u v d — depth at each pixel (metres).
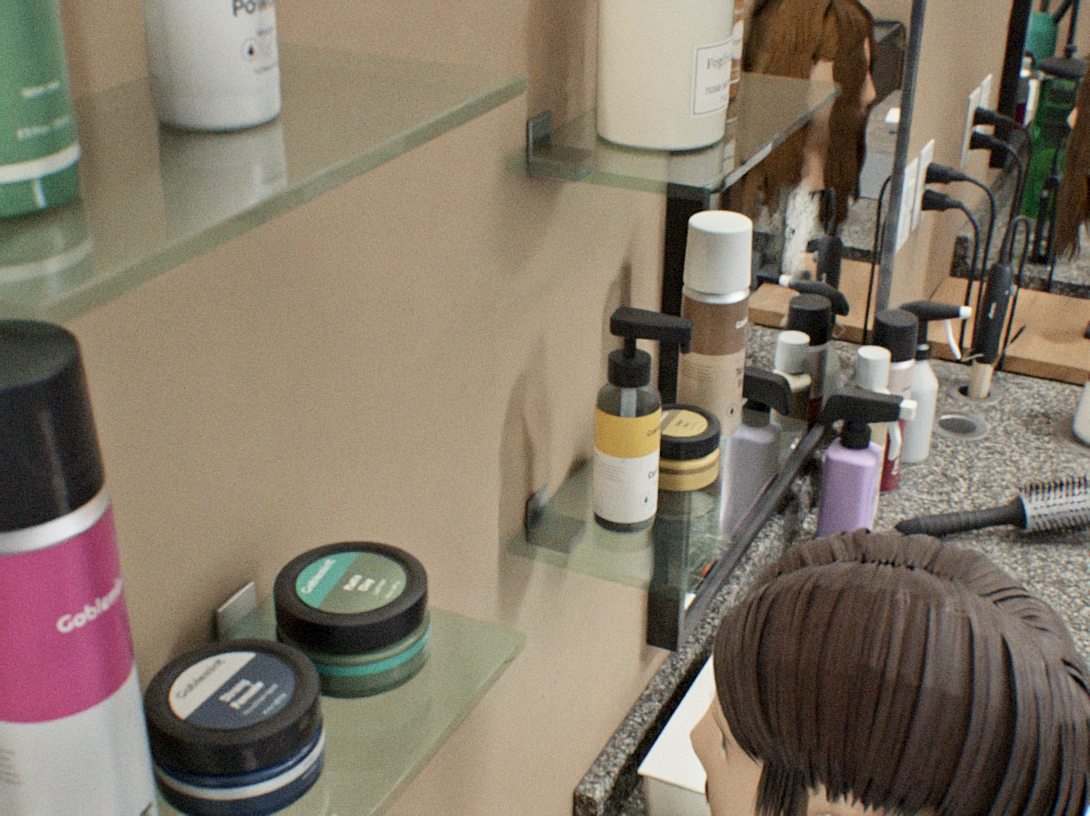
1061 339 2.137
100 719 0.458
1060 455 1.815
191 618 0.650
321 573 0.642
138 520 0.601
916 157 1.950
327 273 0.693
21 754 0.452
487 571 0.937
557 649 1.085
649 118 0.829
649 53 0.812
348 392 0.733
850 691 0.696
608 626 1.182
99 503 0.440
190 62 0.464
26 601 0.428
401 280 0.759
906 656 0.690
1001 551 1.613
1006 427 1.883
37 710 0.445
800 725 0.709
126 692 0.467
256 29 0.469
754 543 1.530
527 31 0.831
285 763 0.555
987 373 1.953
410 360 0.785
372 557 0.654
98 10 0.521
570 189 0.932
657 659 1.328
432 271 0.787
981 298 2.047
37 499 0.416
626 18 0.810
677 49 0.810
